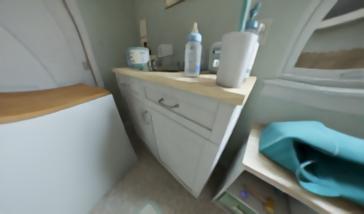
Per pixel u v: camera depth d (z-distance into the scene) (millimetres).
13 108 308
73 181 429
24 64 563
